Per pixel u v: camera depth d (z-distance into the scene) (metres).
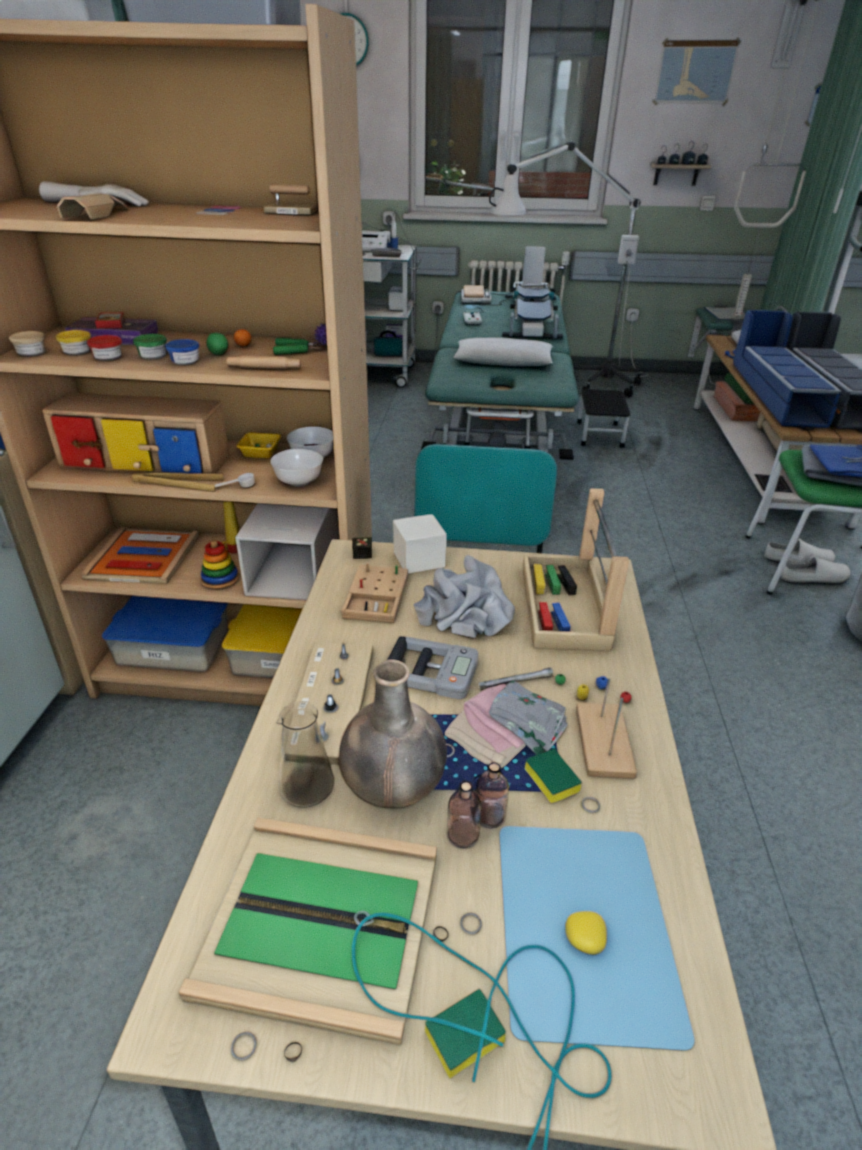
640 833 1.113
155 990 0.914
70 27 1.380
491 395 3.134
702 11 4.172
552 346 3.536
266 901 0.997
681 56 4.289
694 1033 0.880
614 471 3.890
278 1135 1.408
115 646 2.361
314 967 0.922
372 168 4.780
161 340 1.802
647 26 4.233
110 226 1.567
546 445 3.898
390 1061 0.850
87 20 1.468
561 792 1.147
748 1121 0.808
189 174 1.808
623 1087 0.832
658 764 1.228
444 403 3.180
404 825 1.119
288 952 0.937
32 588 2.166
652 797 1.170
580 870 1.057
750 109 4.393
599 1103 0.819
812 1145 1.411
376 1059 0.852
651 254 4.860
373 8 4.325
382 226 4.964
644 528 3.379
